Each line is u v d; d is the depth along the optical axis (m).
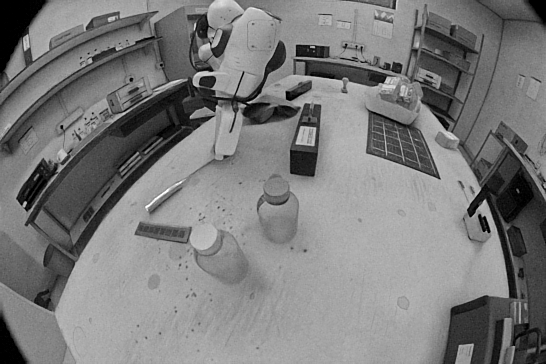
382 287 0.197
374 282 0.204
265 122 0.501
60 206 0.706
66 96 0.495
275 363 0.141
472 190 0.304
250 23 0.189
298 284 0.209
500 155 0.805
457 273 0.188
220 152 0.289
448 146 0.445
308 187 0.321
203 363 0.132
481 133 1.485
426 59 1.472
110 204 1.257
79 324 0.100
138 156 1.421
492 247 0.199
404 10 1.075
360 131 0.469
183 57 1.289
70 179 0.802
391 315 0.170
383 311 0.175
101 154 1.121
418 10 0.965
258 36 0.206
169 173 0.359
